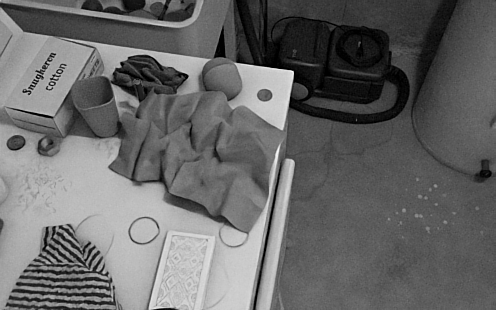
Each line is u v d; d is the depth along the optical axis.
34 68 0.958
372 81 1.998
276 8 2.145
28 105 0.917
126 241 0.855
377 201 1.915
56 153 0.939
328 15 2.127
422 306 1.727
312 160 2.002
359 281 1.768
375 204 1.909
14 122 0.952
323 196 1.926
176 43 1.229
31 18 1.249
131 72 1.008
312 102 2.138
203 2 1.247
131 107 0.988
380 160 2.001
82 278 0.751
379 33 2.062
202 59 1.046
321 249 1.824
